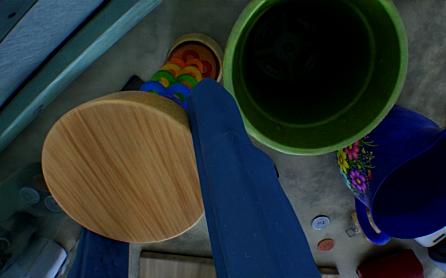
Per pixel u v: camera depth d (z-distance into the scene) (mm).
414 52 280
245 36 182
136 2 190
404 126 217
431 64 287
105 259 94
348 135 194
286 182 340
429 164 271
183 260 373
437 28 270
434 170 263
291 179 338
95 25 194
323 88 245
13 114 217
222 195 60
